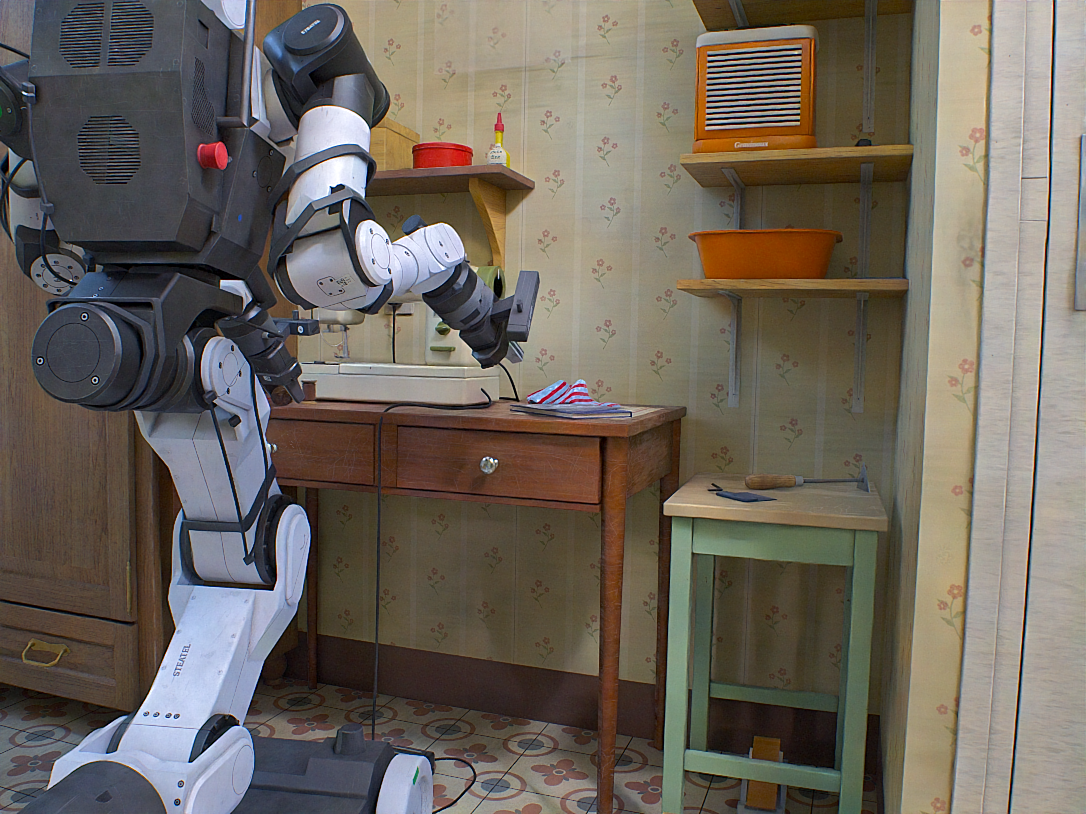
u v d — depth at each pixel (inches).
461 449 59.92
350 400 69.57
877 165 62.54
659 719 75.10
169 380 42.63
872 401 69.79
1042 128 38.27
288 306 85.48
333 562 87.32
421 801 58.19
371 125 46.78
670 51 73.56
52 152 40.62
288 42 42.70
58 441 71.66
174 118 39.60
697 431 74.59
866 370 69.82
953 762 40.93
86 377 38.13
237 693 50.61
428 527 83.57
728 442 73.78
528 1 77.45
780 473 72.49
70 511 71.64
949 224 39.78
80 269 53.54
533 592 80.37
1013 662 39.85
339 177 41.14
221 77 42.86
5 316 72.98
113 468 69.74
